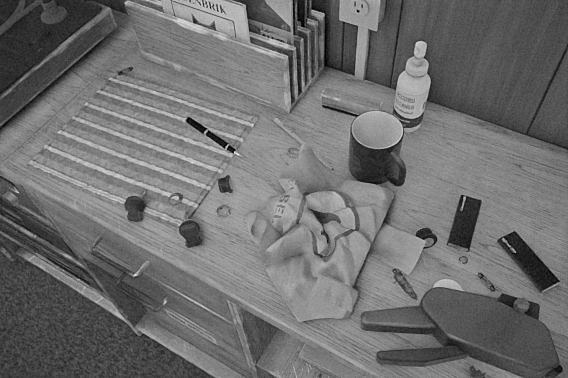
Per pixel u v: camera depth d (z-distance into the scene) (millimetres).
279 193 870
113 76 1058
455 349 672
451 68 899
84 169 919
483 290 750
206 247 817
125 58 1095
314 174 835
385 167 829
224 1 867
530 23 768
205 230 836
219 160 914
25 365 1590
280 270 781
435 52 892
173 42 999
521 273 762
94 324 1655
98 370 1569
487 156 891
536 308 692
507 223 812
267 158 916
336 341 719
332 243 779
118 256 1012
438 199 845
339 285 724
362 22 880
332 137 935
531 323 677
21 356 1607
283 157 915
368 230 774
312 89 1010
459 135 922
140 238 834
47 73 1019
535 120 887
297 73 958
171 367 1562
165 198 872
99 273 1308
